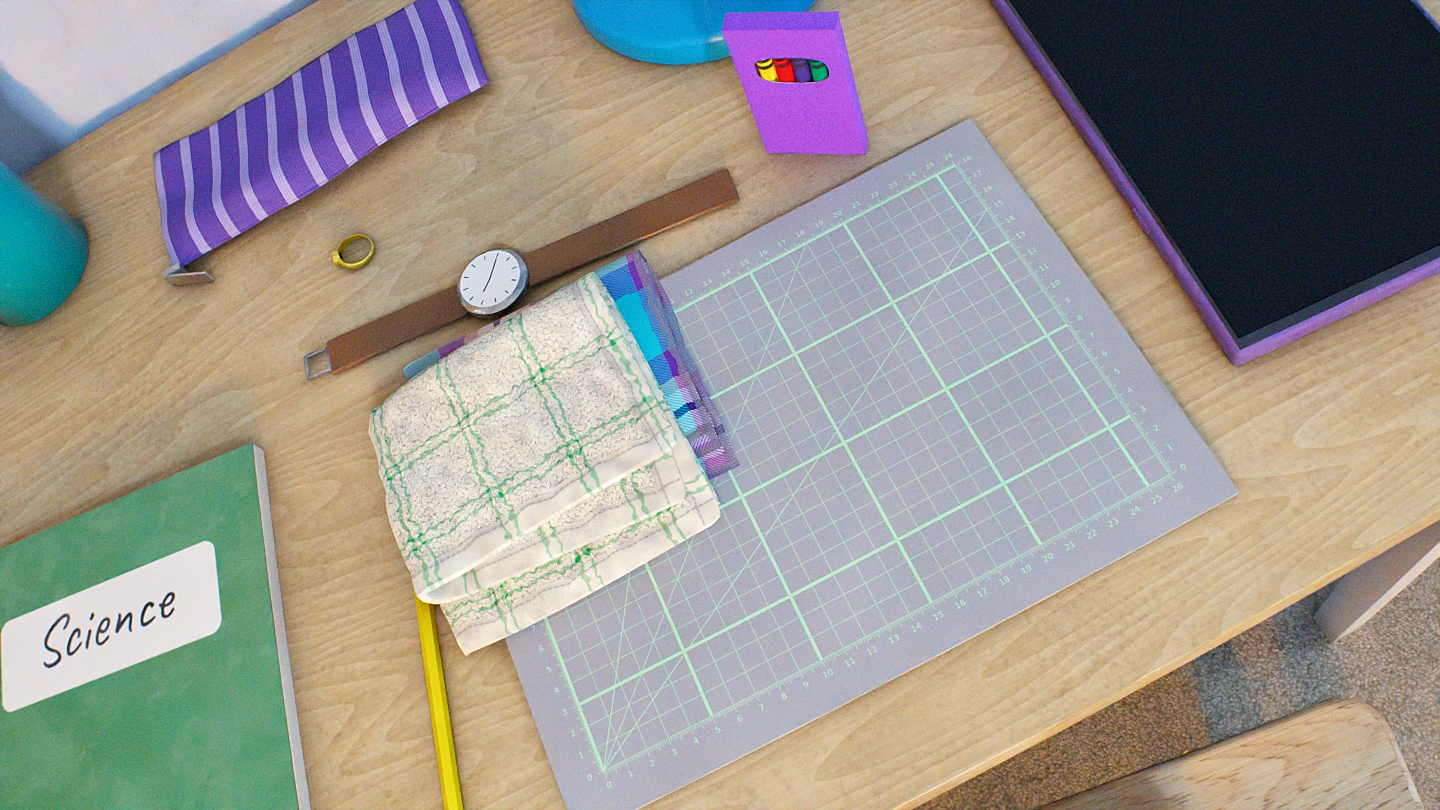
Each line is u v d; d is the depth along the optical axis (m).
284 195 0.632
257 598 0.533
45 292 0.645
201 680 0.522
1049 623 0.455
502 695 0.497
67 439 0.616
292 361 0.599
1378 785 0.652
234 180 0.646
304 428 0.580
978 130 0.554
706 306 0.549
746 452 0.514
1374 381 0.463
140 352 0.628
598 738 0.476
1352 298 0.467
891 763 0.448
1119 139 0.523
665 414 0.511
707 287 0.554
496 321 0.567
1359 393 0.462
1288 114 0.508
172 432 0.599
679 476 0.501
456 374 0.537
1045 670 0.448
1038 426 0.487
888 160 0.559
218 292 0.632
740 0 0.603
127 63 0.707
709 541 0.500
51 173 0.711
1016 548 0.468
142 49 0.704
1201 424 0.473
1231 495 0.456
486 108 0.640
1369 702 1.080
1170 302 0.499
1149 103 0.527
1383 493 0.444
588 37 0.644
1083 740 1.132
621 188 0.594
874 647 0.465
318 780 0.500
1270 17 0.531
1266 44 0.525
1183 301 0.497
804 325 0.533
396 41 0.668
